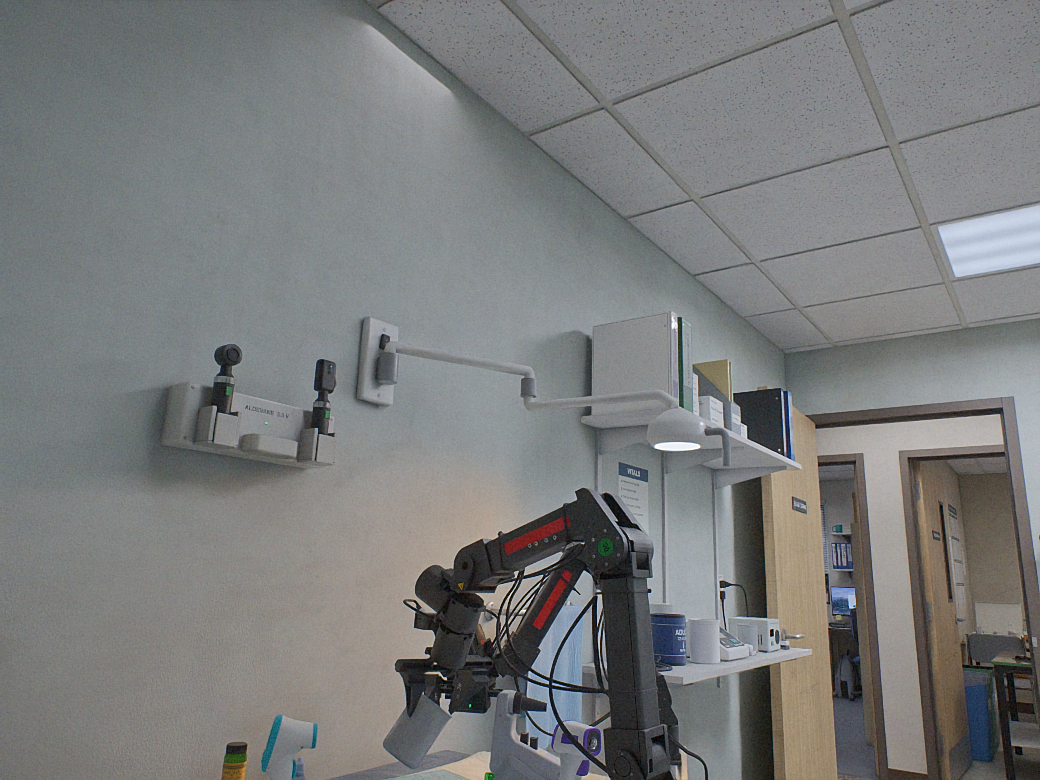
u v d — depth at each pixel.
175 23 1.297
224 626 1.241
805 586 3.427
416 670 1.125
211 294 1.293
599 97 2.007
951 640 5.140
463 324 1.856
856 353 3.944
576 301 2.332
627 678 0.944
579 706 1.927
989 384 3.555
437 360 1.759
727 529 3.158
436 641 1.154
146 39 1.249
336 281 1.531
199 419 1.174
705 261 2.996
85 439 1.096
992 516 8.046
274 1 1.483
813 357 4.072
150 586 1.149
